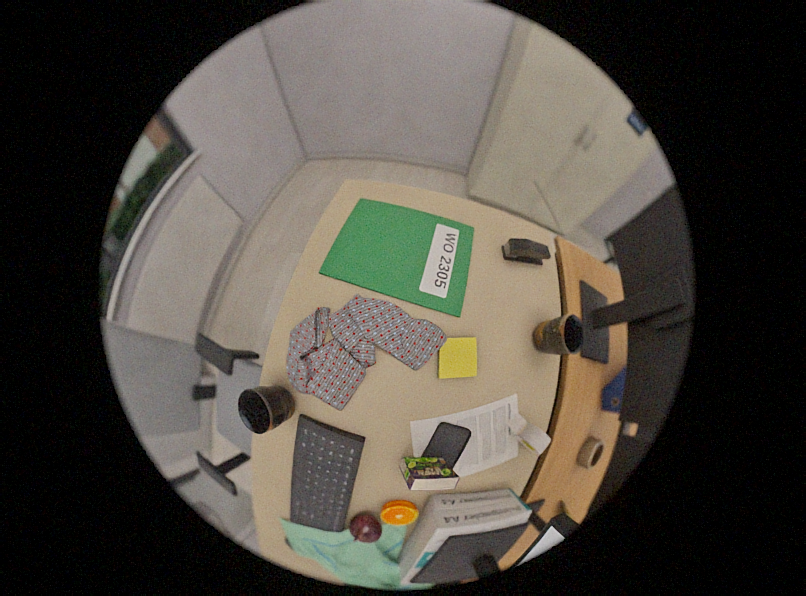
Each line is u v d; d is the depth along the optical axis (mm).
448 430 257
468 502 169
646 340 129
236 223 1051
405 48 504
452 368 291
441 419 268
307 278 360
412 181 1492
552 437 231
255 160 1030
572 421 233
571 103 313
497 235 403
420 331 315
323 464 215
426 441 253
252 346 982
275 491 179
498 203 1308
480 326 327
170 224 464
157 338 226
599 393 245
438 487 159
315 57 536
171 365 264
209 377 792
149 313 380
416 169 1565
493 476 211
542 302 343
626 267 227
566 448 206
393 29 349
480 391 284
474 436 252
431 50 493
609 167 465
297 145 1441
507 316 333
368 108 1070
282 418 207
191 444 418
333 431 244
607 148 374
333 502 177
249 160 967
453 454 237
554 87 294
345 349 298
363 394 285
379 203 423
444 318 333
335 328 311
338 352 284
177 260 583
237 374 481
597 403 235
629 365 160
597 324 287
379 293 350
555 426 241
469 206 434
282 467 212
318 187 1485
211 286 983
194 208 616
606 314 261
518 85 401
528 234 410
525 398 272
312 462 215
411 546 114
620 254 251
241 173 954
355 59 605
